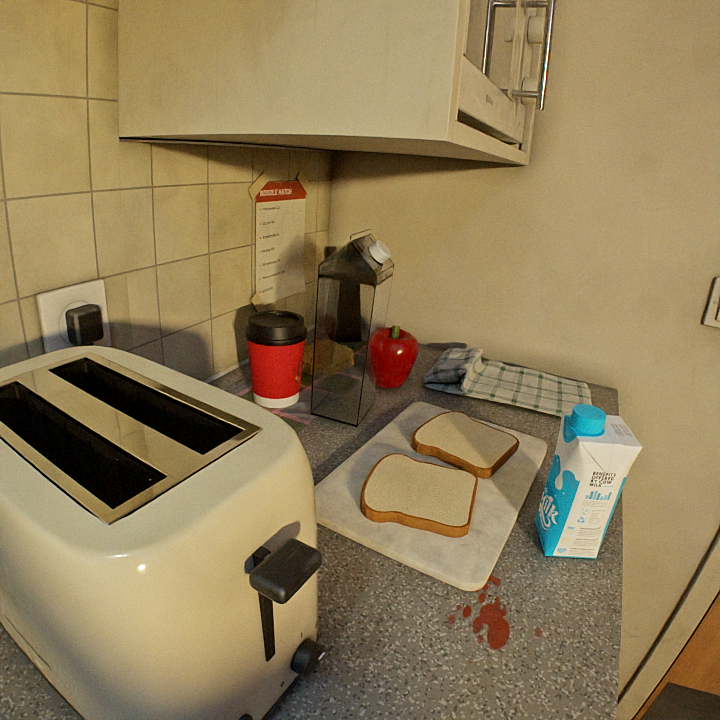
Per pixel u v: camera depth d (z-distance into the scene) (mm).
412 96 349
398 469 523
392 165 876
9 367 320
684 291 717
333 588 393
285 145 755
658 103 649
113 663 188
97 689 205
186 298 660
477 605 381
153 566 181
